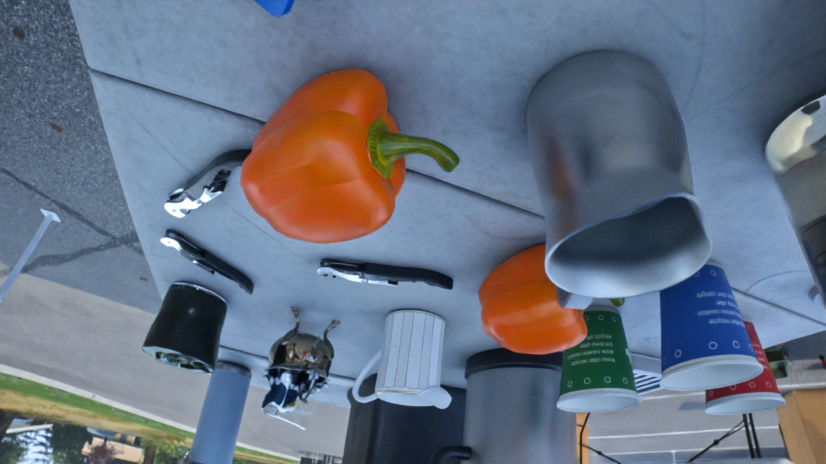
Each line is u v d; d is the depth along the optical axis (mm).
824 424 3093
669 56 184
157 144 277
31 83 1193
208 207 338
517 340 315
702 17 165
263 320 556
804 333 437
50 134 1406
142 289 2693
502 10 179
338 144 184
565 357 408
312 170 185
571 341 304
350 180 190
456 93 222
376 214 199
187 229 373
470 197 294
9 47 1077
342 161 185
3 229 2201
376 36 197
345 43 202
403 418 688
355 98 193
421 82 218
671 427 5110
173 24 196
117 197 1738
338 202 192
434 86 220
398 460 651
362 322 514
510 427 481
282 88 229
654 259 190
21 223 2096
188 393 6871
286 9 154
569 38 186
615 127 162
